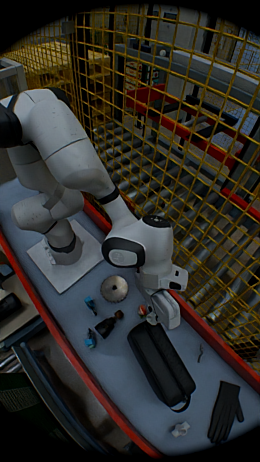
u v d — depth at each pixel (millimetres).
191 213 1474
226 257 1293
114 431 1217
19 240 994
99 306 854
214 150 1657
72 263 933
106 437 1185
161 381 562
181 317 860
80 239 1007
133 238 458
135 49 1560
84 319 816
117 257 465
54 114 356
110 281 874
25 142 445
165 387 554
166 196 1580
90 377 643
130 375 715
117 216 560
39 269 919
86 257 963
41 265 916
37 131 363
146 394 682
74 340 766
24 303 1337
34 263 933
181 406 666
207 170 2585
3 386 784
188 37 2534
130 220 547
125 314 846
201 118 1992
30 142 451
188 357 770
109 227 987
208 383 718
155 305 543
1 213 1078
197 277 1984
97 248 997
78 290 883
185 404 612
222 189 1714
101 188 497
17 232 1019
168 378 567
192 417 645
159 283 497
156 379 567
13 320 1263
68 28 506
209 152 1705
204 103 2009
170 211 1479
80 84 655
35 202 636
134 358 751
